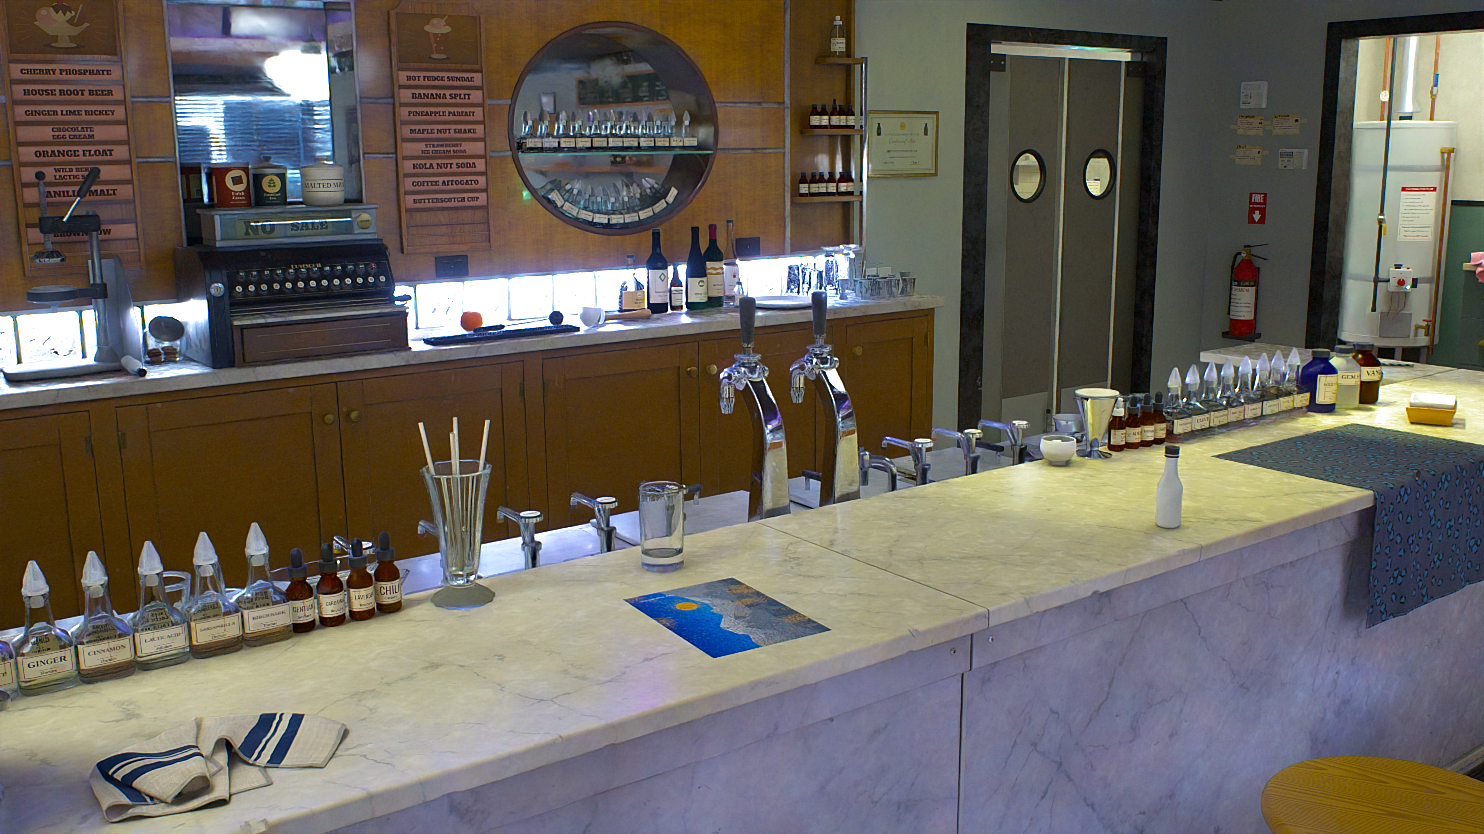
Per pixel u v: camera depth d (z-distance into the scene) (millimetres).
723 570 1824
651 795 1440
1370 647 2360
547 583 1777
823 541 1953
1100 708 1901
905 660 1625
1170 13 6424
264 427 3616
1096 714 1898
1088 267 6437
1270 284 6613
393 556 1661
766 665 1487
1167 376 6870
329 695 1414
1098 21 6125
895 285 5010
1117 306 6614
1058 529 2000
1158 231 6634
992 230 5999
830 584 1761
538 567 1845
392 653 1532
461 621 1635
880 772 1649
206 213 3629
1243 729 2145
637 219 4691
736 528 2025
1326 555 2213
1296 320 6520
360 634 1594
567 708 1377
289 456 3670
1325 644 2260
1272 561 2091
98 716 1362
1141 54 6430
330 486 3746
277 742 1282
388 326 3761
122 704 1392
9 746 1292
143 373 3406
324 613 1613
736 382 2126
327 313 3649
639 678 1454
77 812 1161
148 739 1308
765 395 2116
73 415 3315
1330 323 6458
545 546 2445
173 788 1174
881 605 1678
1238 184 6689
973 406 6026
